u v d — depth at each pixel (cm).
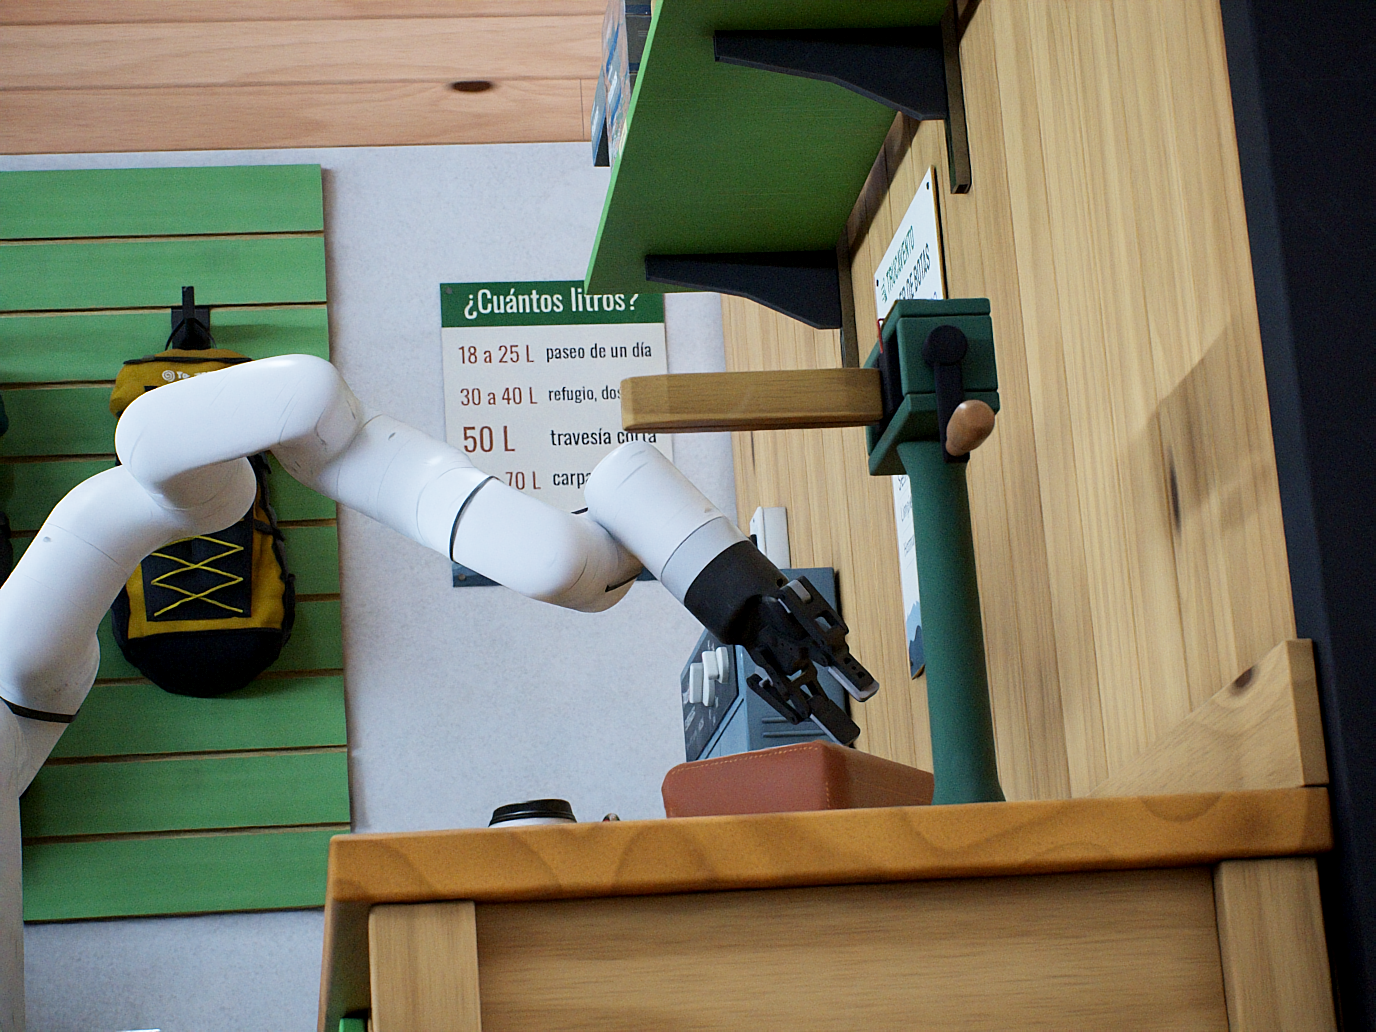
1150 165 229.8
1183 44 220.7
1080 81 248.1
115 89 440.1
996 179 277.0
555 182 443.7
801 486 381.7
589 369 436.9
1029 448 268.8
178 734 416.0
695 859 189.7
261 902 411.5
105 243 432.1
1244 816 194.2
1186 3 219.6
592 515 266.4
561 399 435.3
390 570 426.8
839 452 356.1
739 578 258.2
